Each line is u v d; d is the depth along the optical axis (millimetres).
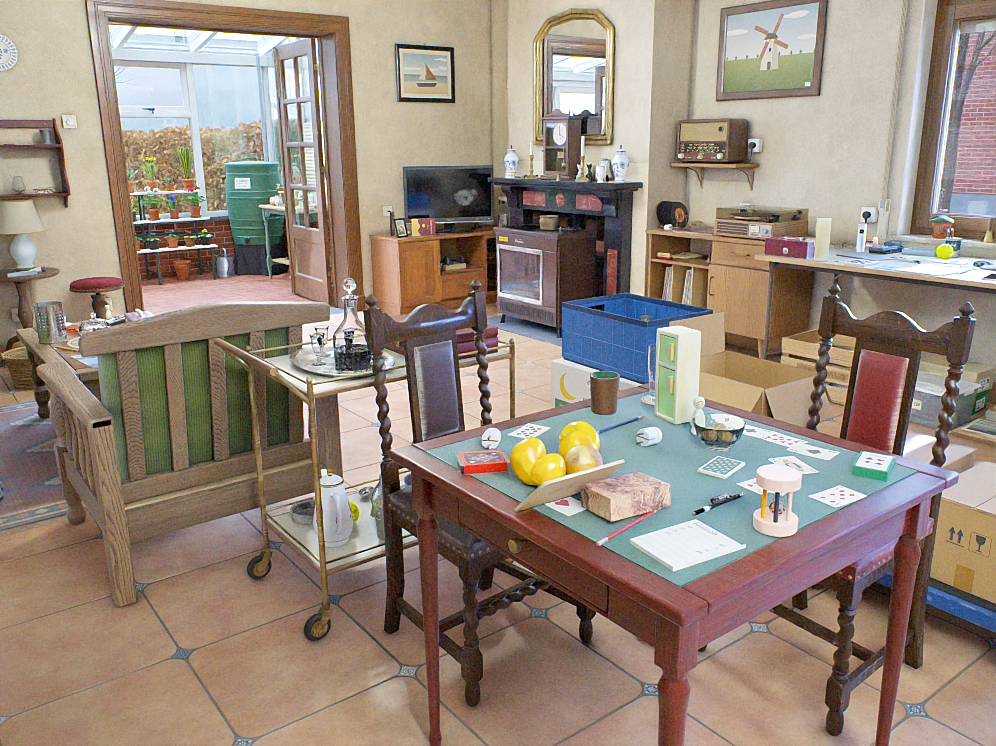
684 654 1199
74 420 2664
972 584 2204
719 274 5047
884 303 4709
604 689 2107
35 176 5262
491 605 2035
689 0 5358
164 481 2589
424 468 1636
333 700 2076
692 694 2085
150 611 2480
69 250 5467
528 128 6336
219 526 3026
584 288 5852
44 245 5372
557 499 1476
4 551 2856
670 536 1329
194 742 1936
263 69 8884
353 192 6601
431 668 1847
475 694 2032
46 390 4197
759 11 5021
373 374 2308
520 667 2199
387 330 2160
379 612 2463
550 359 5284
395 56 6595
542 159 6267
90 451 2415
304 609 2485
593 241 5812
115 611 2482
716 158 5212
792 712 2016
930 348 2014
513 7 6240
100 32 5305
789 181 5059
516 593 2079
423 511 1729
